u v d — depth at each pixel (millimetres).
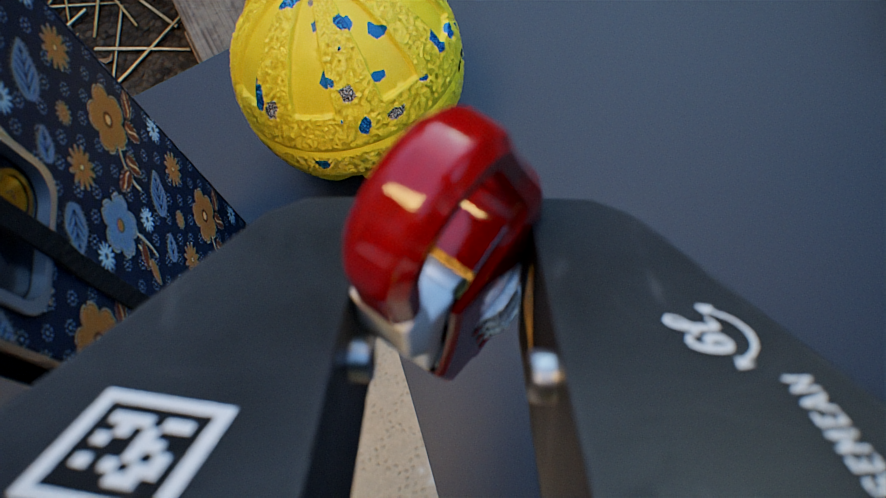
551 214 105
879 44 272
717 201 257
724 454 63
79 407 69
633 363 74
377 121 222
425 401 244
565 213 106
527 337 104
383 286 71
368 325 93
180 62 634
